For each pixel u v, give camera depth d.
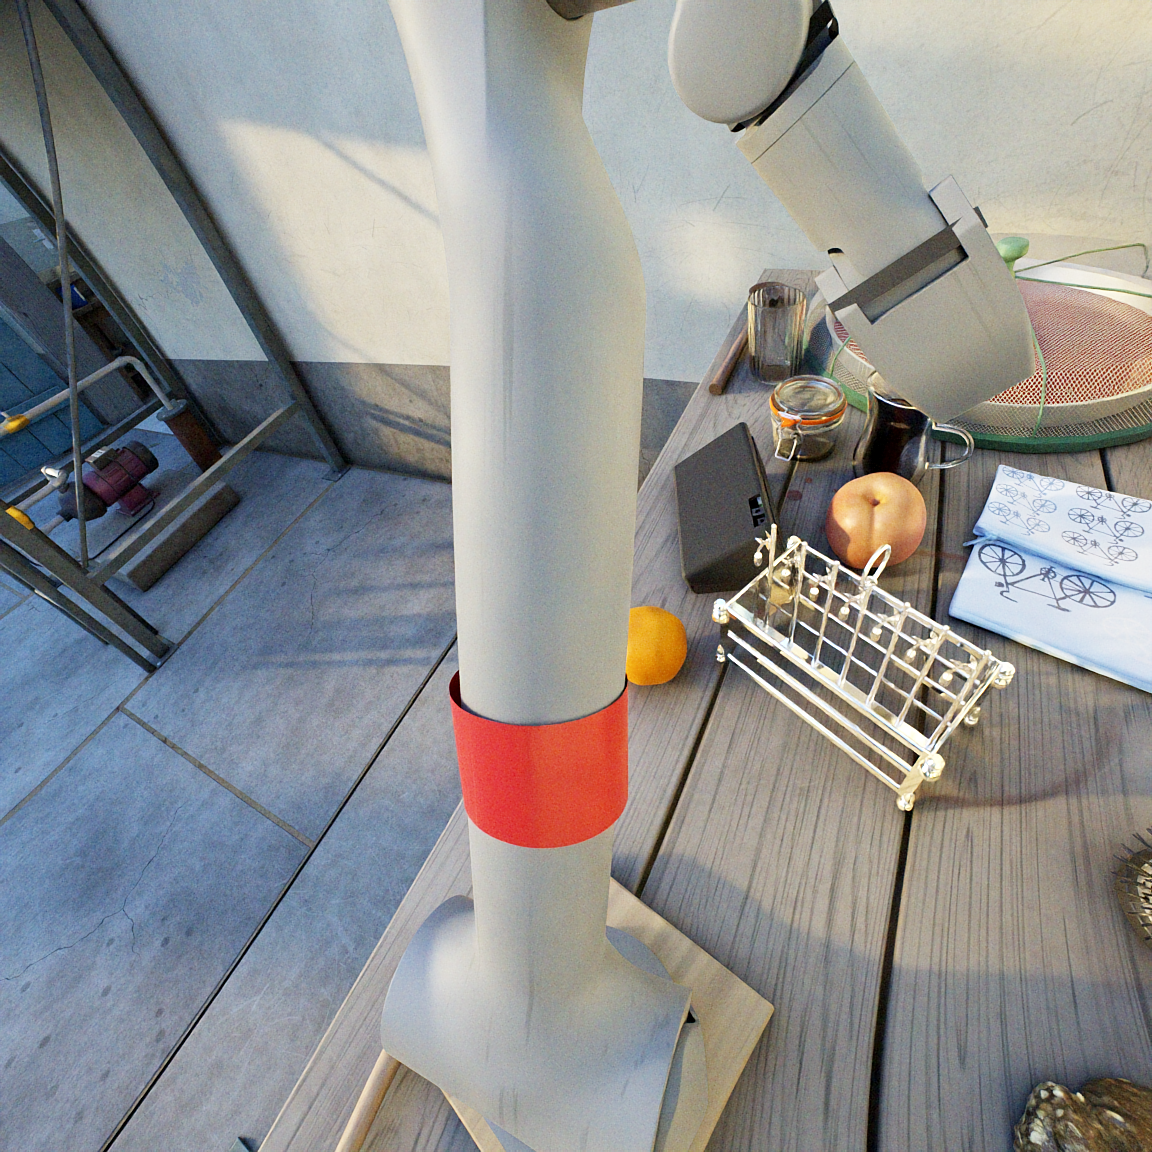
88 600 1.421
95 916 1.120
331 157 1.207
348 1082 0.293
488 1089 0.172
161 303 1.944
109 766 1.388
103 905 1.133
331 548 1.826
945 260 0.278
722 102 0.263
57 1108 0.915
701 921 0.318
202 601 1.780
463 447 0.124
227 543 1.975
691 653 0.448
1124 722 0.340
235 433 2.429
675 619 0.418
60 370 2.859
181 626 1.716
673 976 0.287
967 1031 0.260
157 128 1.361
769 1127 0.251
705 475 0.521
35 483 1.927
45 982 1.052
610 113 0.914
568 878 0.152
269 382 2.004
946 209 0.266
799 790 0.359
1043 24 0.648
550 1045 0.167
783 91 0.281
